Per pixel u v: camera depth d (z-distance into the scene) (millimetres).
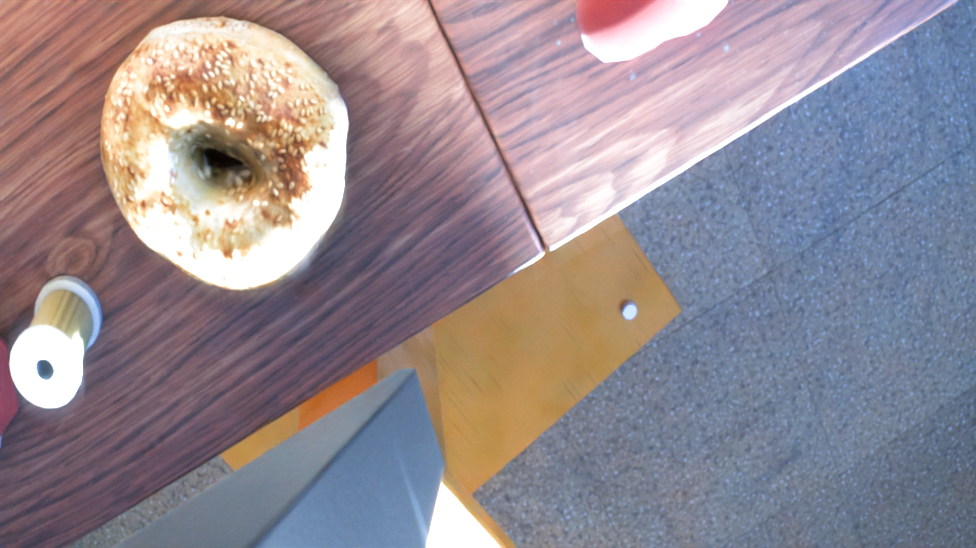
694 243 1294
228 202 405
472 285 459
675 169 450
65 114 412
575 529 1427
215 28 394
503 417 1337
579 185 448
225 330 454
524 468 1383
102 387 457
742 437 1405
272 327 456
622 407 1366
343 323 459
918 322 1374
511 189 446
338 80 421
